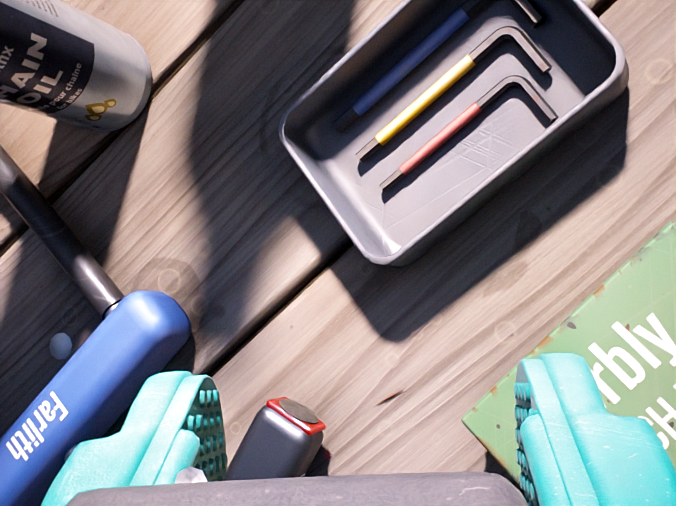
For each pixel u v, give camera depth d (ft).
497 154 1.259
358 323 1.335
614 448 0.384
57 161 1.558
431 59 1.303
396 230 1.308
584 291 1.215
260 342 1.394
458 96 1.285
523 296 1.245
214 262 1.433
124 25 1.521
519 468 1.140
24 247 1.574
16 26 1.201
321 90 1.284
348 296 1.343
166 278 1.465
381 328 1.321
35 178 1.573
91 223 1.526
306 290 1.375
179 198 1.464
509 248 1.256
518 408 0.490
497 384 1.158
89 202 1.529
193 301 1.444
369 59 1.295
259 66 1.422
